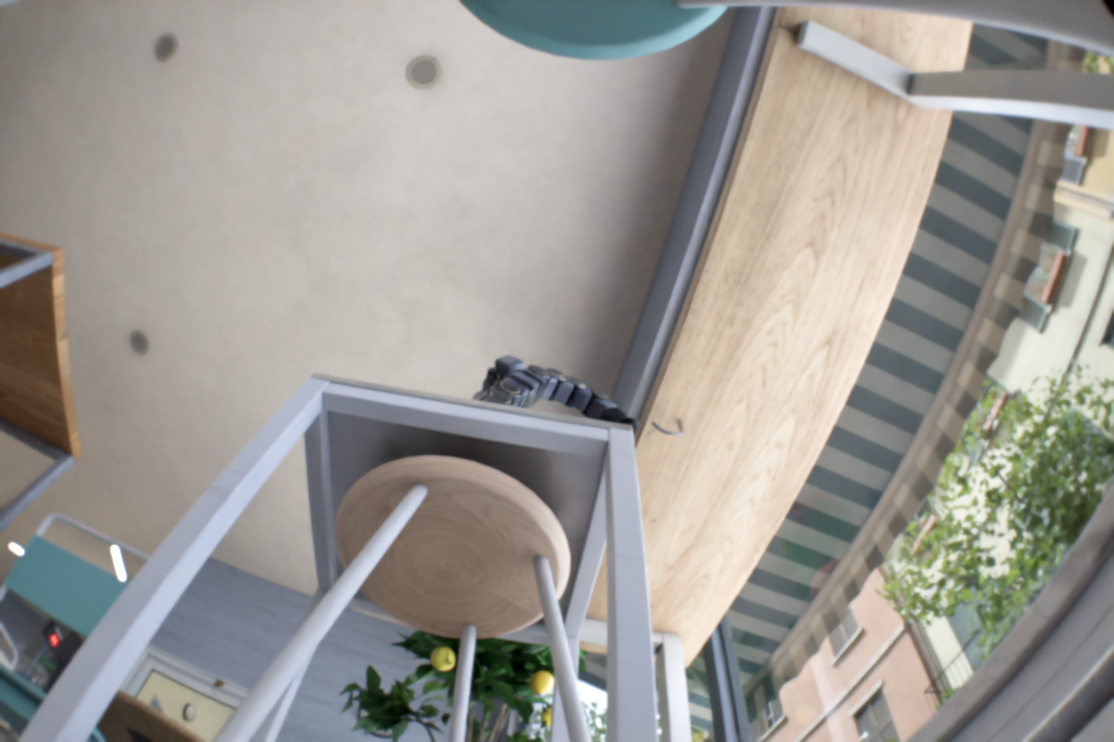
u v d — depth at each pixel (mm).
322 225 3075
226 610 3857
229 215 3078
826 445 2840
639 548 531
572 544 813
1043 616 359
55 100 2761
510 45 2620
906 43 626
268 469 582
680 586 1041
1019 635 381
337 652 3889
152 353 3505
